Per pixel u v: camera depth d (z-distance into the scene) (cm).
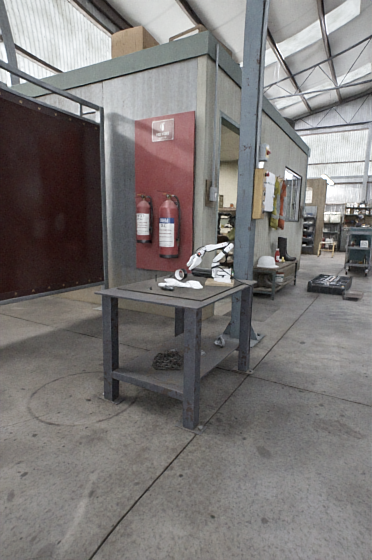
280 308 388.0
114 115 338.1
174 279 203.0
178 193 306.8
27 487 121.0
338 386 201.6
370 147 1245.5
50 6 561.4
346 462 136.5
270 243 513.0
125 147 337.1
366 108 1243.6
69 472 127.8
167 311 341.0
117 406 174.6
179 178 304.0
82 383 198.6
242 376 211.9
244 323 211.6
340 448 145.0
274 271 421.9
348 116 1275.9
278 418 166.9
